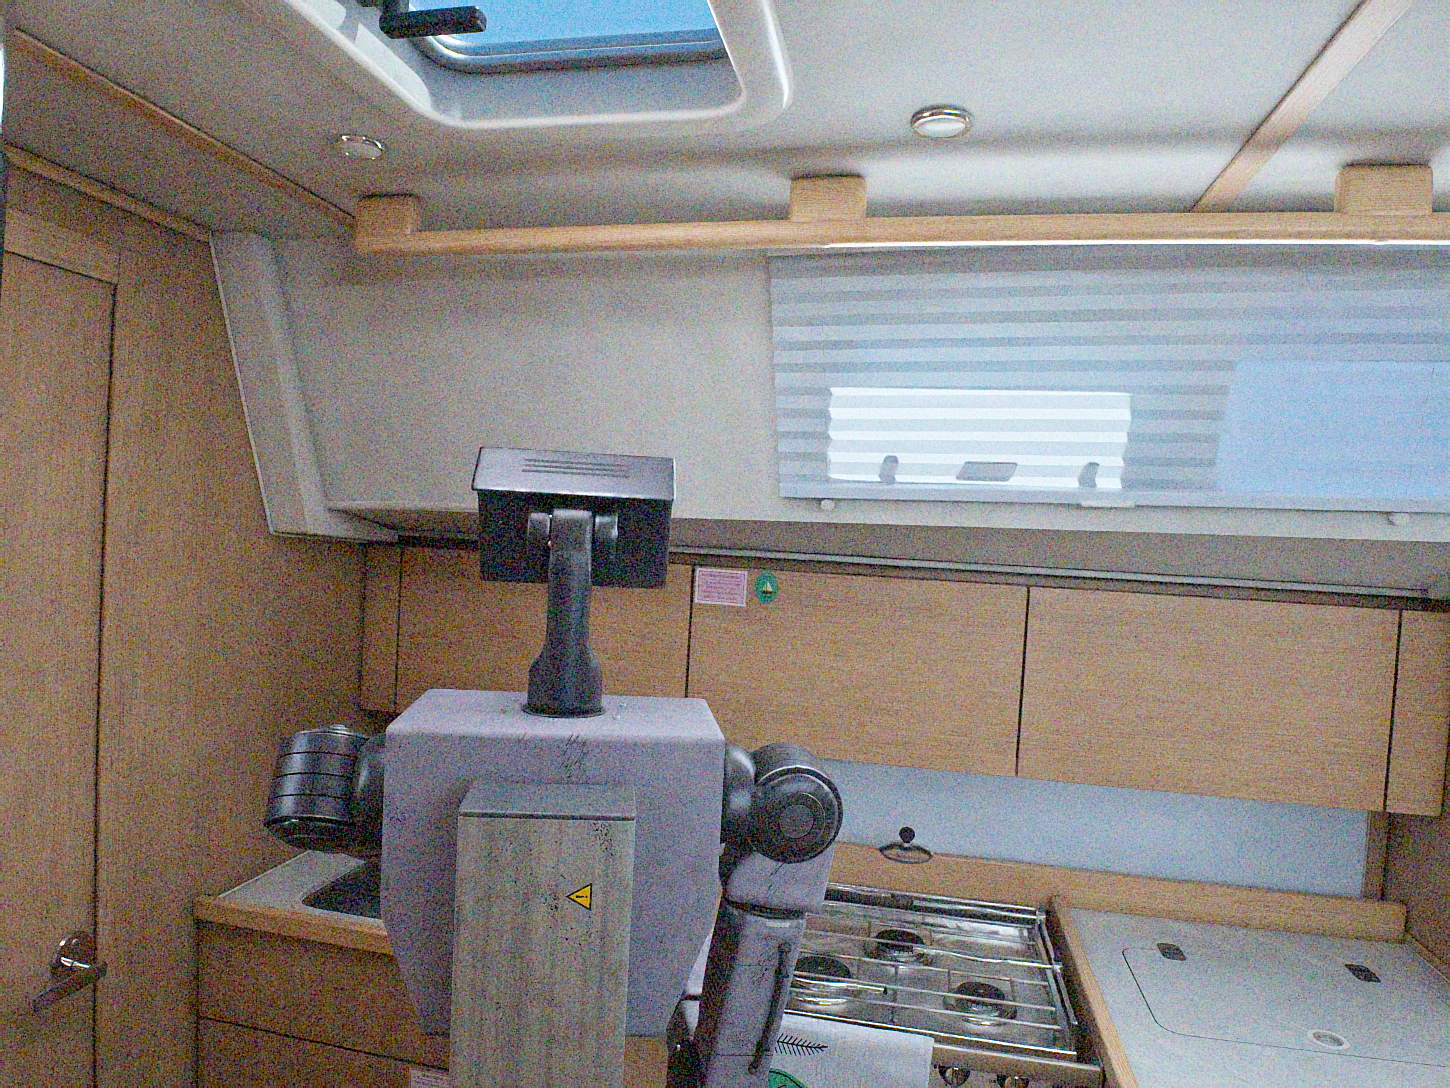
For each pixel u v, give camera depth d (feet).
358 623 6.210
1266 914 5.322
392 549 6.199
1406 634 4.933
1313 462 3.932
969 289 3.998
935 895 5.583
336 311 4.860
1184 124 2.922
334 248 4.715
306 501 5.200
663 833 2.652
